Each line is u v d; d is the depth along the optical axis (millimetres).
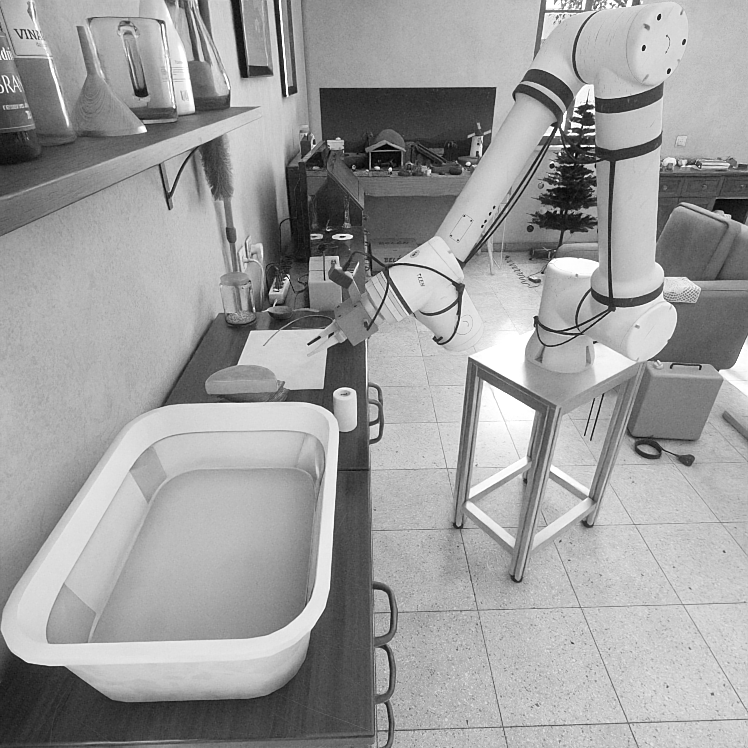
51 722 536
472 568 1730
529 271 4290
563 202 4062
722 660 1457
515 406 2565
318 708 546
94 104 612
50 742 520
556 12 3867
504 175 1029
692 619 1567
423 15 3805
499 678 1416
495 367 1462
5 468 607
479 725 1315
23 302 644
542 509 1962
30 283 658
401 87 4047
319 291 1834
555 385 1377
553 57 968
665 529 1874
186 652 449
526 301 3732
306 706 548
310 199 2126
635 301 1142
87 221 797
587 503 1802
